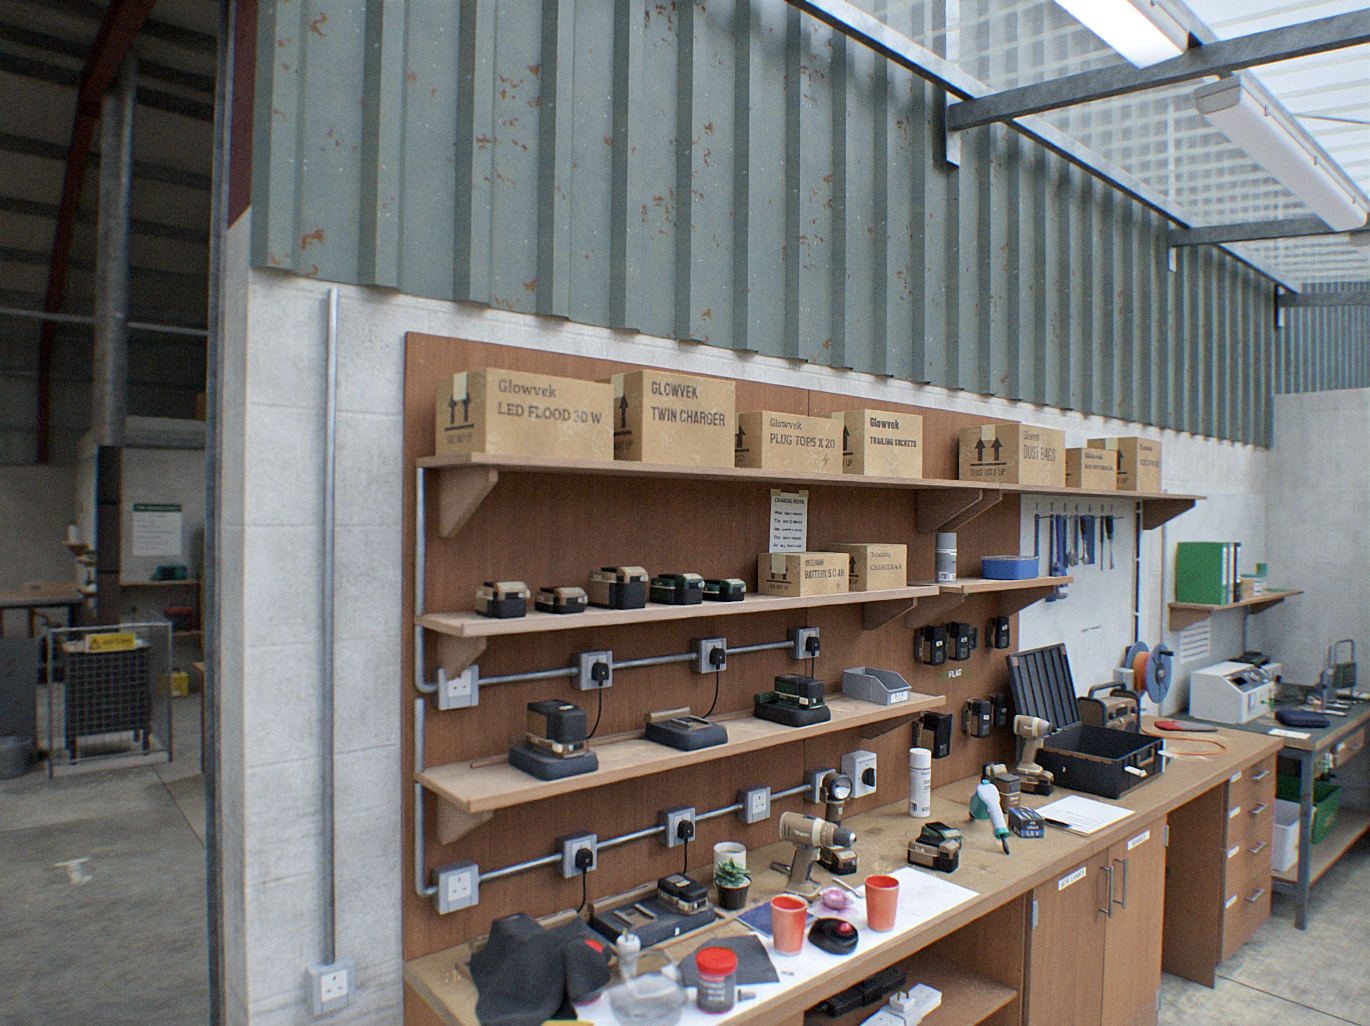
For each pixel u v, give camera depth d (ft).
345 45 5.505
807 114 8.159
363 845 5.650
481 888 6.127
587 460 5.665
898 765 9.229
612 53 6.848
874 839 8.134
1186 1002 10.403
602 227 6.806
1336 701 14.427
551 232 6.409
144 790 17.953
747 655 7.783
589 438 5.788
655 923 6.133
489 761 5.931
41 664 28.125
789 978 5.625
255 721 5.223
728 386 6.547
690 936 6.168
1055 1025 7.831
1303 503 16.614
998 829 7.856
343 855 5.566
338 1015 5.539
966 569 10.018
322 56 5.413
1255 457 16.711
